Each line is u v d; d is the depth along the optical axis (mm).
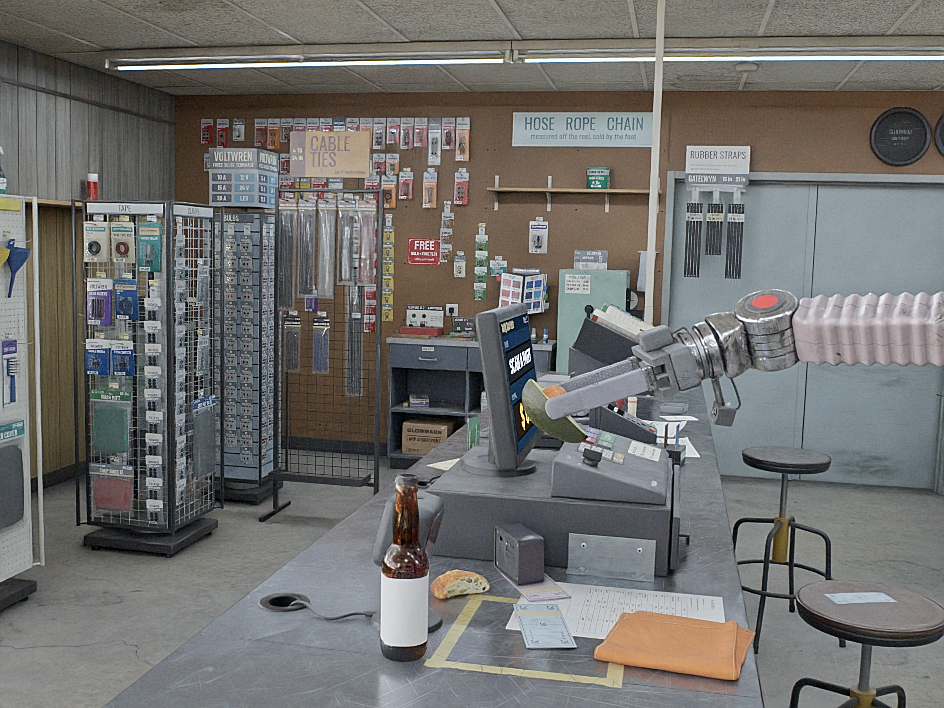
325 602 1402
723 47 4880
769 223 6538
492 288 6864
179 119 7243
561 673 1184
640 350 1170
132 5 4541
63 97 5913
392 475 6545
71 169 6033
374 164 6933
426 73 6116
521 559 1478
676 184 6592
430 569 1562
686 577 1554
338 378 7171
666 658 1199
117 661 3489
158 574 4435
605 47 4995
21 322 3929
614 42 4983
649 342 1135
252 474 5664
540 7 4410
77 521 4709
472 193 6829
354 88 6782
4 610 3932
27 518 4022
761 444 6688
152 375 4579
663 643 1260
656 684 1159
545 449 2043
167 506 4640
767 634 3914
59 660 3478
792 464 3703
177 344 4614
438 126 6809
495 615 1370
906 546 5182
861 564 4855
